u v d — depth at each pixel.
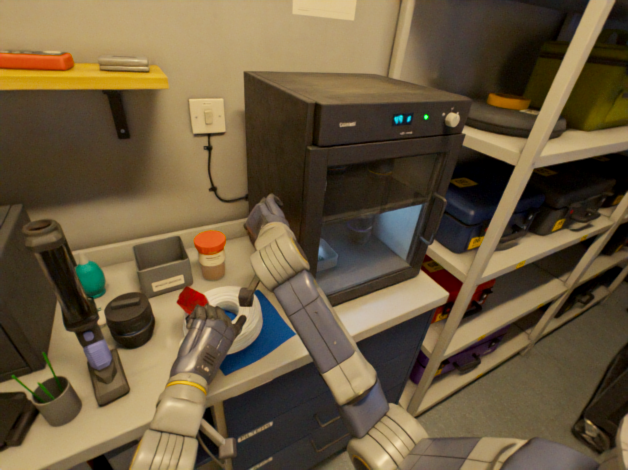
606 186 1.176
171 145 0.819
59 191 0.750
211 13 0.717
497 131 0.835
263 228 0.535
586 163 1.393
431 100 0.611
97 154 0.749
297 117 0.549
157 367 0.634
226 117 0.850
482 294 1.236
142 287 0.760
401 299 0.854
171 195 0.885
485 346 1.490
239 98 0.841
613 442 1.383
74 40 0.631
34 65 0.537
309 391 0.824
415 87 0.747
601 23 0.559
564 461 0.238
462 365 1.507
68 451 0.503
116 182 0.800
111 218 0.839
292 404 0.815
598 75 0.897
